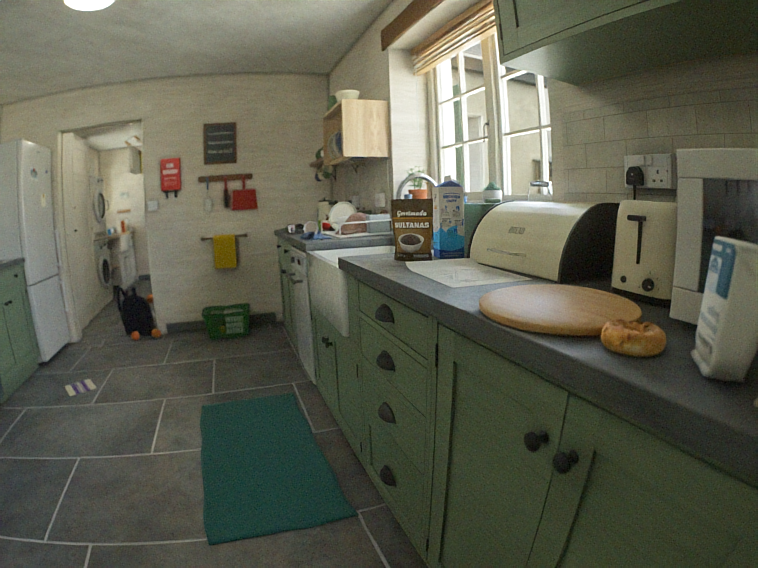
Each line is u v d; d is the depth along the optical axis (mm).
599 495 407
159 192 3142
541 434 501
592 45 689
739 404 252
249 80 3237
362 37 2583
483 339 597
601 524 397
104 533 1016
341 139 2459
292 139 3484
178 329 3388
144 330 3286
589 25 609
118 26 1827
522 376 550
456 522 775
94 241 4102
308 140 3537
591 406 422
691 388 304
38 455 1368
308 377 2495
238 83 3208
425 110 2360
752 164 327
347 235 2162
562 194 1147
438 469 829
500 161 1824
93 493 1217
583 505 432
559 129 1111
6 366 1870
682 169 436
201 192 3280
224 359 2788
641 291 618
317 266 1699
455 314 670
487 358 633
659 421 304
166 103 3011
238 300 3565
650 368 364
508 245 990
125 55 2295
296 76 3380
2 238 2165
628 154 878
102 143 5109
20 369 2051
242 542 1105
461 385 732
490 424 646
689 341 421
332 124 2623
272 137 3416
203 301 3448
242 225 3465
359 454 1457
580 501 434
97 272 4212
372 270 1058
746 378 293
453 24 1763
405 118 2323
